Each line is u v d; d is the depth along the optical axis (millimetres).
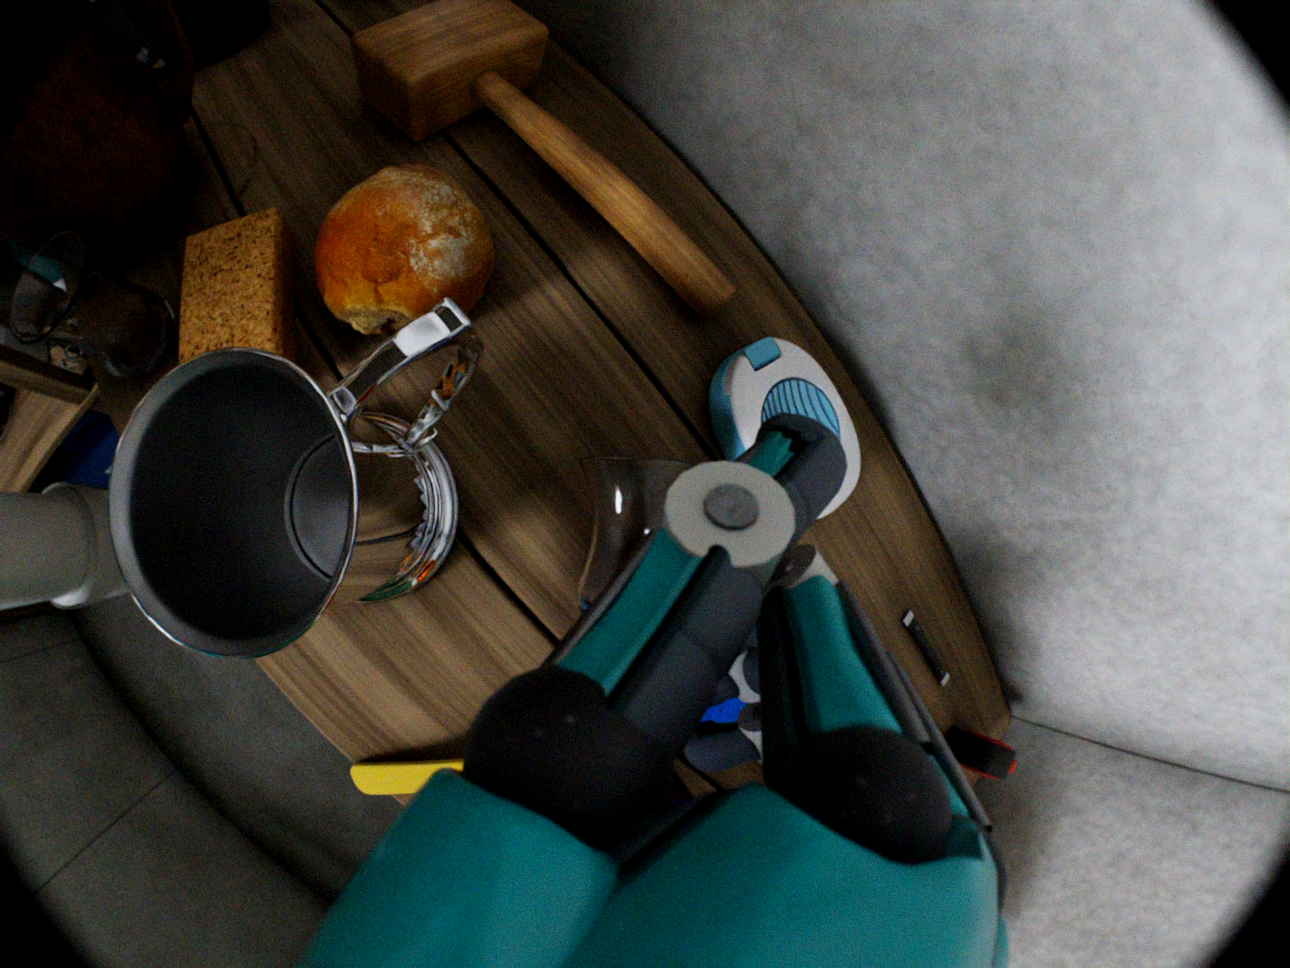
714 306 243
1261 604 100
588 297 244
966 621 346
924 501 340
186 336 138
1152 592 179
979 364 222
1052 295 157
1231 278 72
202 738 659
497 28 173
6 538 115
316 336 190
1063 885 195
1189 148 59
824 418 253
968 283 195
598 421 238
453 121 212
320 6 181
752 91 202
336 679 179
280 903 569
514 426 223
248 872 568
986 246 171
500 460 219
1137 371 136
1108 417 164
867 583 298
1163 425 135
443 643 201
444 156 215
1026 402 208
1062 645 280
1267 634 97
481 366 219
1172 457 137
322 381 188
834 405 251
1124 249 111
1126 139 80
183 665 669
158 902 300
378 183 148
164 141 105
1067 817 248
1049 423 201
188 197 147
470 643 206
